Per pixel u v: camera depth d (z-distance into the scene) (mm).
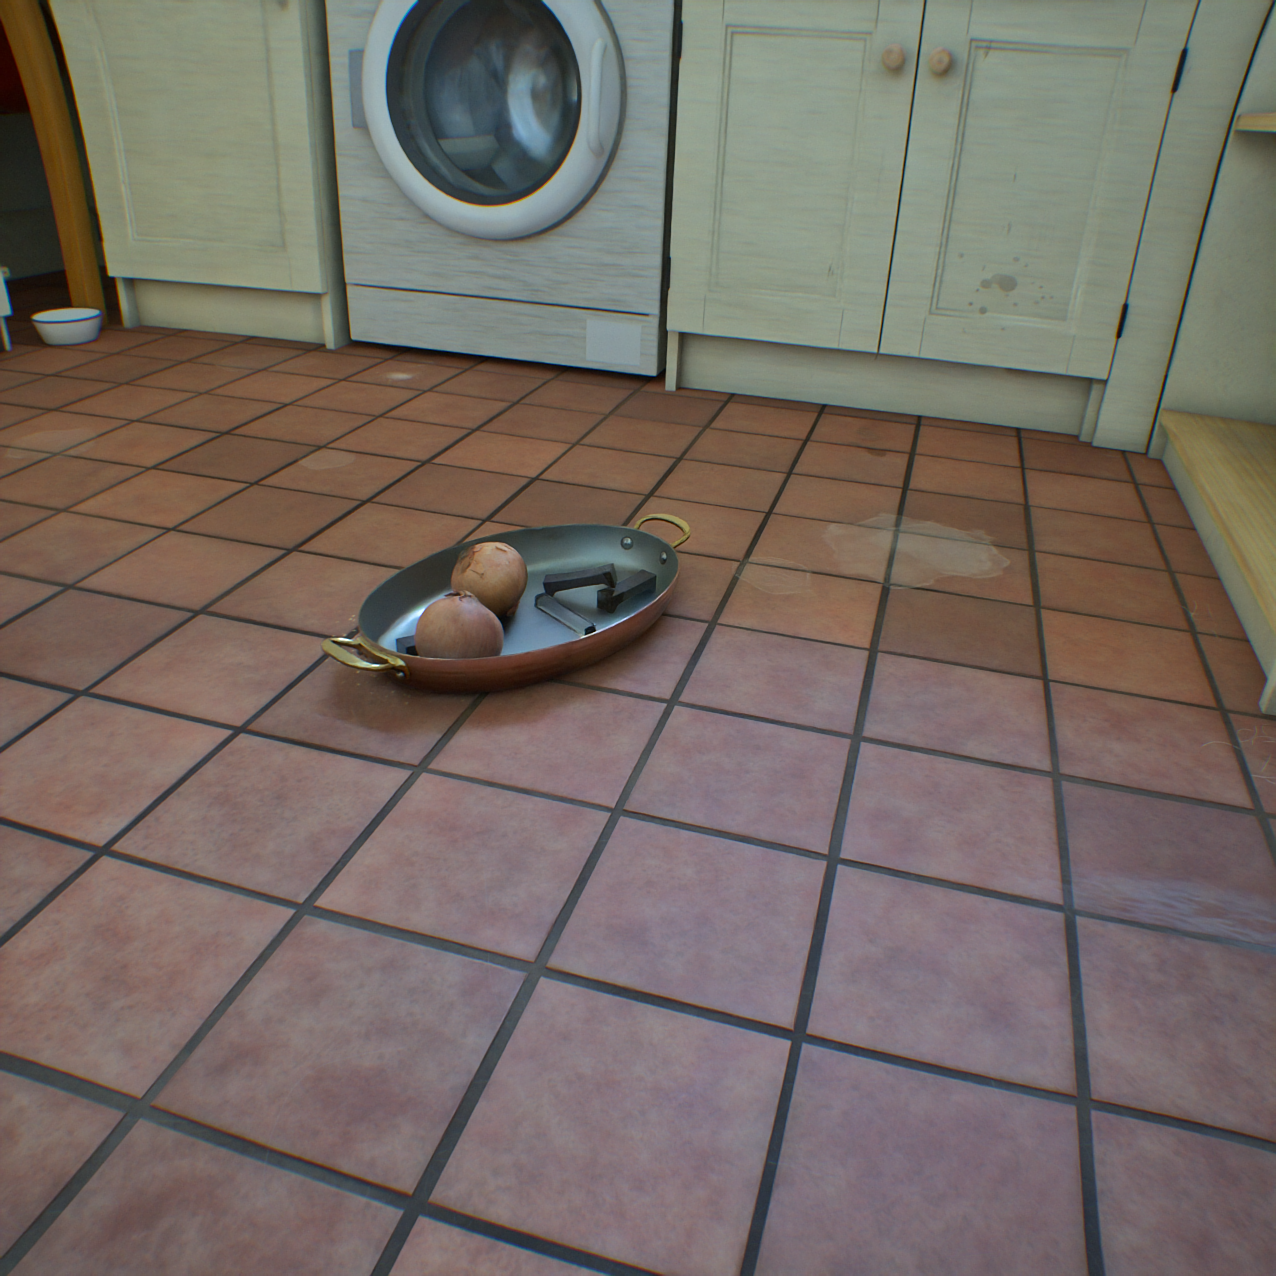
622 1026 575
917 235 1520
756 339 1656
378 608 946
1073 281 1496
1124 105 1367
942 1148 514
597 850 707
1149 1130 525
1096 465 1505
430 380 1744
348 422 1520
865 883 689
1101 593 1113
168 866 671
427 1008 580
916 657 971
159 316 2005
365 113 1660
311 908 646
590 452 1452
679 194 1587
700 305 1656
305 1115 514
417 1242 459
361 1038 559
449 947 623
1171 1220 481
